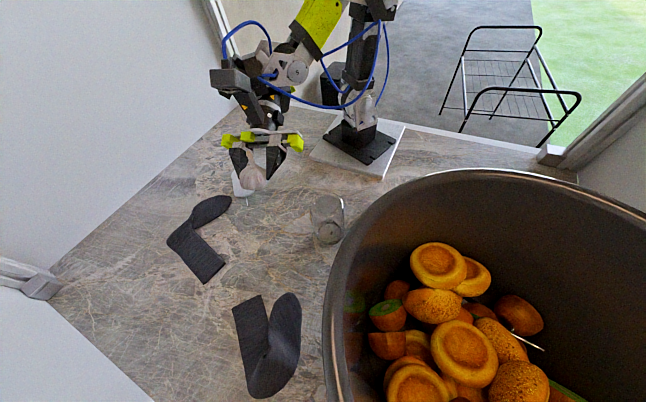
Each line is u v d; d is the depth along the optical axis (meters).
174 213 0.575
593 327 0.257
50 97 0.436
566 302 0.279
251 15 1.085
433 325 0.333
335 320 0.181
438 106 1.953
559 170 0.541
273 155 0.398
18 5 0.374
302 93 1.719
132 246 0.528
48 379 0.283
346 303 0.205
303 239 0.497
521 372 0.230
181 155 0.711
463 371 0.252
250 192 0.572
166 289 0.460
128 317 0.434
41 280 0.458
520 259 0.308
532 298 0.316
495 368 0.254
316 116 0.766
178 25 0.594
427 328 0.342
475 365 0.255
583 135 0.492
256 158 0.669
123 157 0.576
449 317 0.288
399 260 0.365
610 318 0.242
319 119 0.754
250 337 0.387
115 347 0.405
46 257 0.504
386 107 2.017
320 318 0.402
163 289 0.460
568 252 0.261
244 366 0.366
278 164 0.412
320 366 0.361
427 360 0.316
